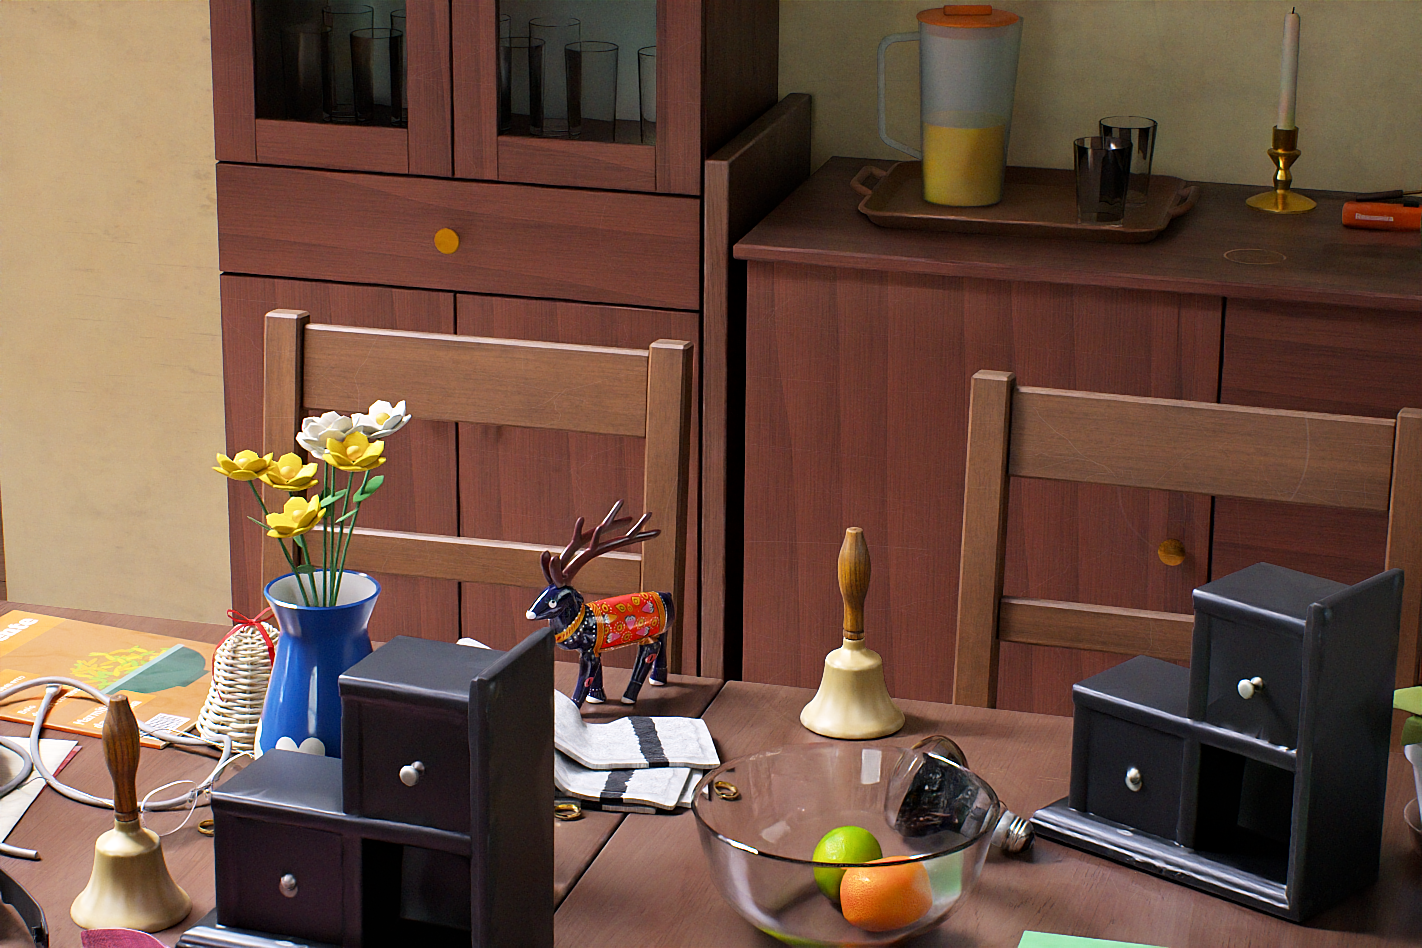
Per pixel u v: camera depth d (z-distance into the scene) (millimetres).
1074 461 3024
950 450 3967
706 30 4018
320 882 2286
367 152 4159
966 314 3913
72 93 4639
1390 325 3787
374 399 3196
